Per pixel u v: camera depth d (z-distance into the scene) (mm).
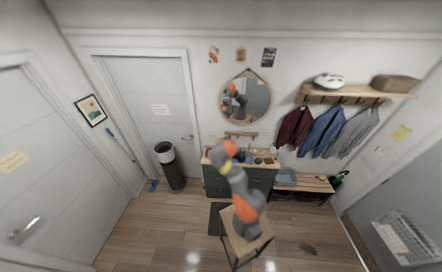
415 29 998
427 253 1128
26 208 1061
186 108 1630
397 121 1375
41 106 1117
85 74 1368
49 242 1210
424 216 1158
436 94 1122
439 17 951
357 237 1731
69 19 1098
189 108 1627
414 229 1244
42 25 1045
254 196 918
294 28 1040
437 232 1083
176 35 1118
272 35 1063
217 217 2018
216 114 1565
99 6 1035
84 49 1213
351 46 1086
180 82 1438
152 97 1569
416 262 1124
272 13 995
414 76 1189
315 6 958
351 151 1781
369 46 1079
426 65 1133
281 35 1059
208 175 1819
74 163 1377
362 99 1327
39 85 1076
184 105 1607
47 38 1077
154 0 994
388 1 919
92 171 1564
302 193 2066
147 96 1565
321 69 1203
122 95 1579
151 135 1945
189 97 1436
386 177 1431
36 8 1009
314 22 1011
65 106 1201
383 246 1445
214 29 1076
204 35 1092
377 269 1490
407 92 1102
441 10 929
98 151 1553
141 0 998
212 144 1869
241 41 1114
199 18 1040
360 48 1090
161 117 1737
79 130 1364
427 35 1002
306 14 987
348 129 1493
